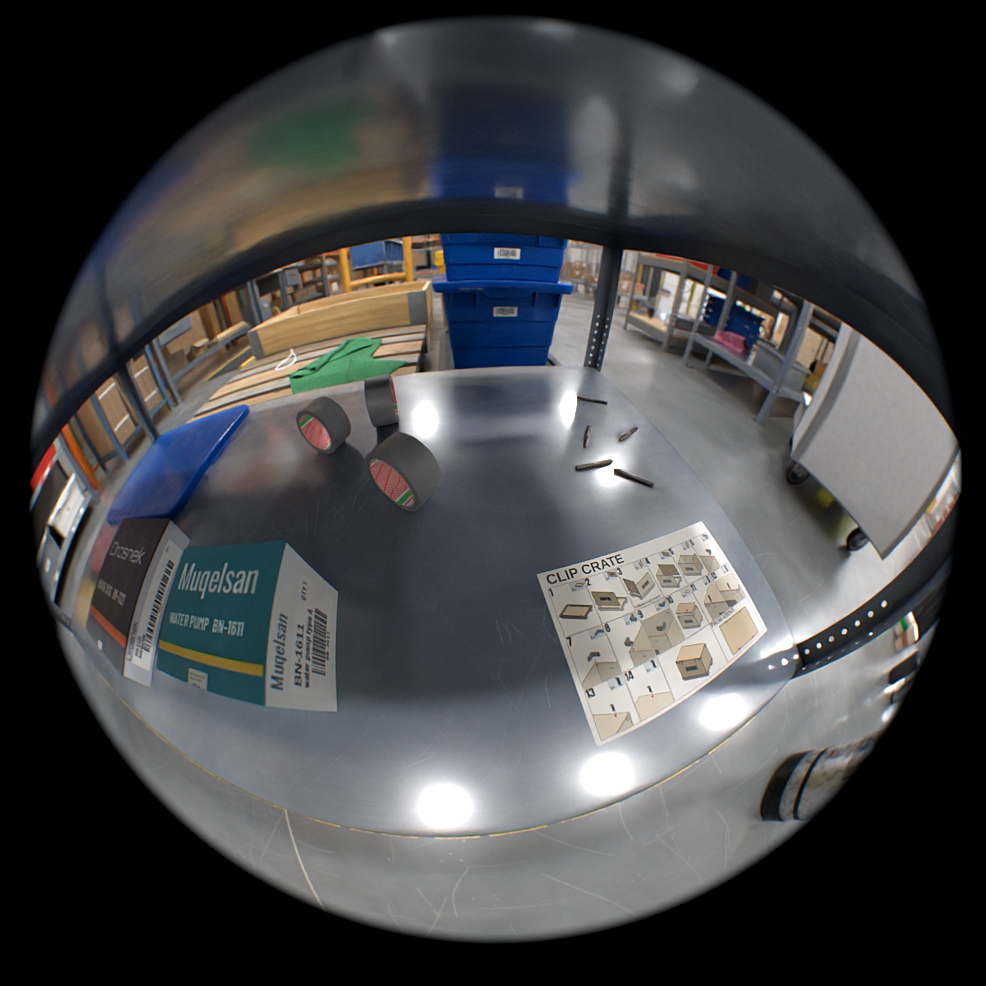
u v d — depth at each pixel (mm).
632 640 248
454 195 274
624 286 3245
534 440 496
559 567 318
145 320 202
